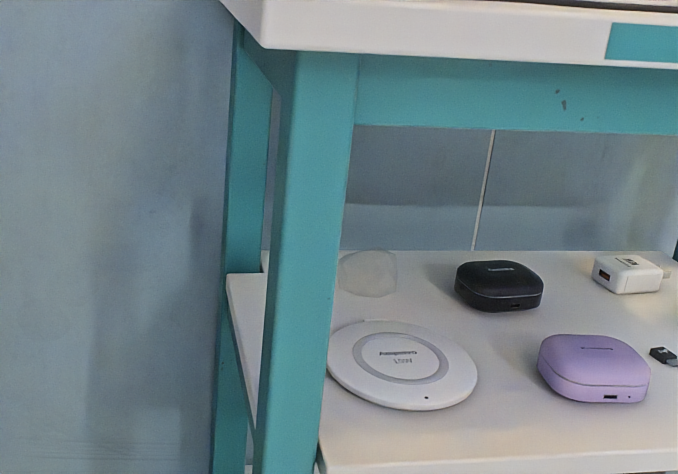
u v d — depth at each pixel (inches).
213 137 24.64
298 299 14.16
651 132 14.44
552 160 27.03
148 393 27.53
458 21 11.81
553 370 17.97
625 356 18.01
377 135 25.57
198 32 23.41
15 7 22.27
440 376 17.84
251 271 23.47
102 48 23.09
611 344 18.55
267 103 21.71
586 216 28.07
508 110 13.77
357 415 16.73
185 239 25.70
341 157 13.33
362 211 26.46
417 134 25.81
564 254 26.75
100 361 26.75
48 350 26.27
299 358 14.61
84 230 24.99
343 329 19.68
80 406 27.24
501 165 26.75
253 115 21.77
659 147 27.58
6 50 22.64
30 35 22.61
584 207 27.93
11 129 23.47
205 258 26.07
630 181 27.87
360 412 16.84
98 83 23.43
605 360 17.77
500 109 13.74
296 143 13.10
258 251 23.28
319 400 15.04
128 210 25.01
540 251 26.85
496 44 12.05
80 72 23.22
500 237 27.76
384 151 25.82
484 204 27.18
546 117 13.95
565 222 28.01
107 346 26.60
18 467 27.68
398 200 26.55
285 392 14.83
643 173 27.85
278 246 13.91
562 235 28.18
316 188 13.45
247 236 23.04
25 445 27.42
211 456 26.16
